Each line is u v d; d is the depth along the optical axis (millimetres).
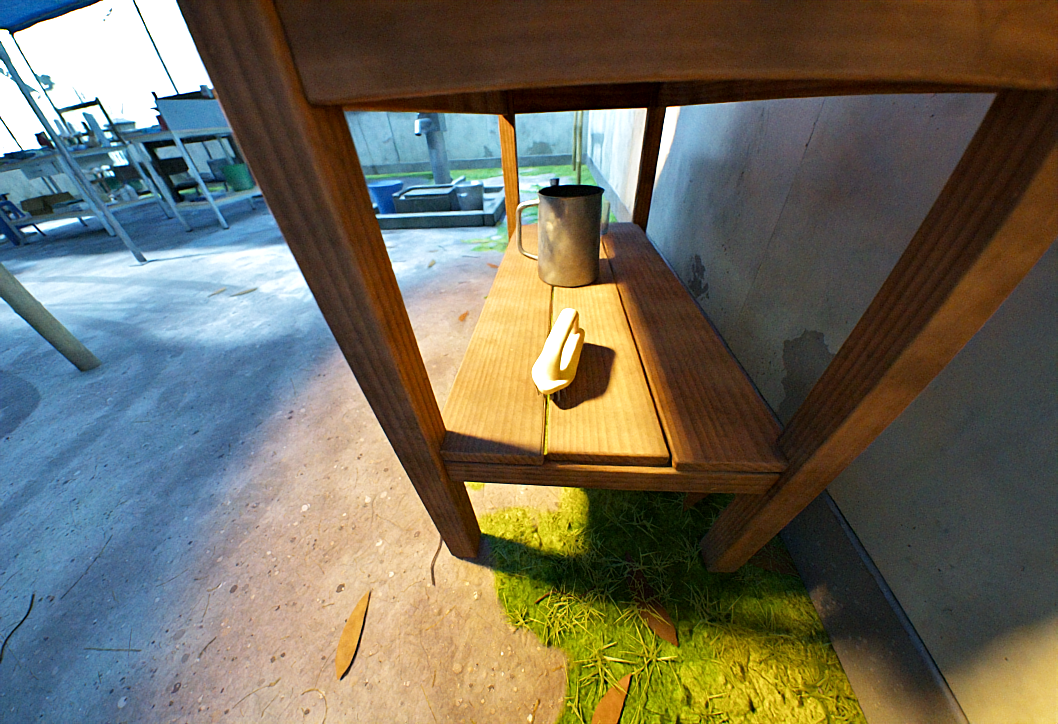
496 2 141
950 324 210
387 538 607
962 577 290
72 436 840
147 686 425
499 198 2655
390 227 2391
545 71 156
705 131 905
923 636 320
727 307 790
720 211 825
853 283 436
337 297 239
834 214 467
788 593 500
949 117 307
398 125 4852
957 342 219
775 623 461
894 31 132
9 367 1148
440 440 389
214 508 663
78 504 669
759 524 412
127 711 400
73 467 753
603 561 551
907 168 356
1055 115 139
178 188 4496
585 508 639
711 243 876
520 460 381
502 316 640
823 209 488
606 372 489
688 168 1032
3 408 946
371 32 150
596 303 666
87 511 655
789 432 350
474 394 464
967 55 133
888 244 384
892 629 352
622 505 640
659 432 393
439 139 2546
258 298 1532
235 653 464
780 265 592
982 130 174
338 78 163
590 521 618
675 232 1154
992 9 121
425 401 344
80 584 535
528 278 783
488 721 404
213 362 1110
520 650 465
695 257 982
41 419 900
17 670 421
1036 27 122
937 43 132
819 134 490
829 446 302
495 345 561
